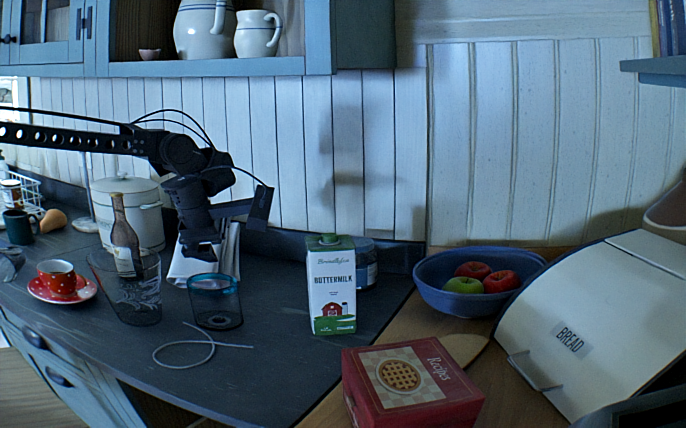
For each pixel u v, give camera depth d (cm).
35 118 145.9
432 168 95.2
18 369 42.4
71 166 137.1
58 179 140.6
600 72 83.1
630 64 69.9
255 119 109.8
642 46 79.4
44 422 28.8
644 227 65.5
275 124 107.9
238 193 111.3
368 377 38.5
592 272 52.6
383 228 97.3
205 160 72.9
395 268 94.3
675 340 27.6
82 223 116.8
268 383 49.3
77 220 119.0
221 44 96.0
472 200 91.6
